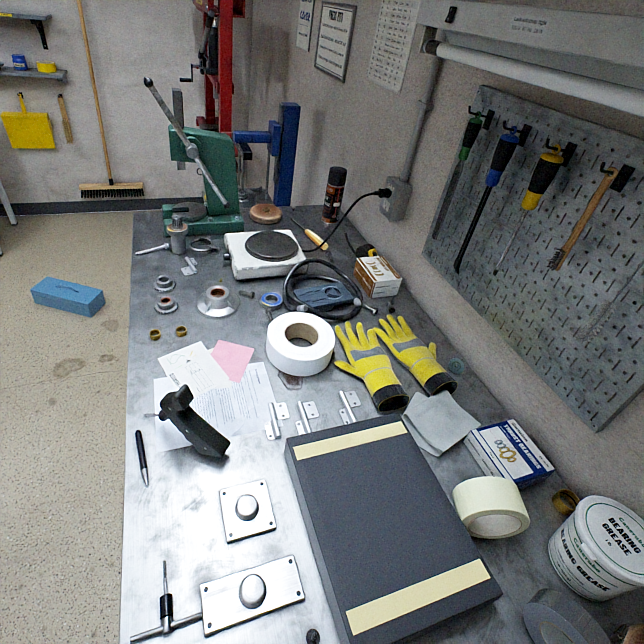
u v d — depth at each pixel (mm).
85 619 1168
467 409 845
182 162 1195
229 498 636
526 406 812
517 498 597
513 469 699
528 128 723
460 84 902
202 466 683
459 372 917
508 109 785
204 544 588
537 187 672
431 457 745
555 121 675
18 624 1142
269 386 837
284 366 860
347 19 1368
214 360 874
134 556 565
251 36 2708
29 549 1291
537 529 659
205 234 1298
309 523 596
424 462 677
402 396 840
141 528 595
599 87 486
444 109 961
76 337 2048
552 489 719
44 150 2735
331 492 618
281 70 2149
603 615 570
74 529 1351
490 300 855
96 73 2562
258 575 547
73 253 2632
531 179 679
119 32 2471
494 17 602
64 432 1627
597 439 676
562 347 702
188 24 2557
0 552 1275
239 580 549
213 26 2093
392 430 721
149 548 575
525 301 769
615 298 588
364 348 942
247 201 1774
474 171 863
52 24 2350
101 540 1335
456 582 537
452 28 687
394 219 1166
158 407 766
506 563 612
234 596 534
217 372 848
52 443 1584
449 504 623
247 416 773
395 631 488
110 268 2547
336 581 524
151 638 497
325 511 594
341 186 1376
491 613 558
